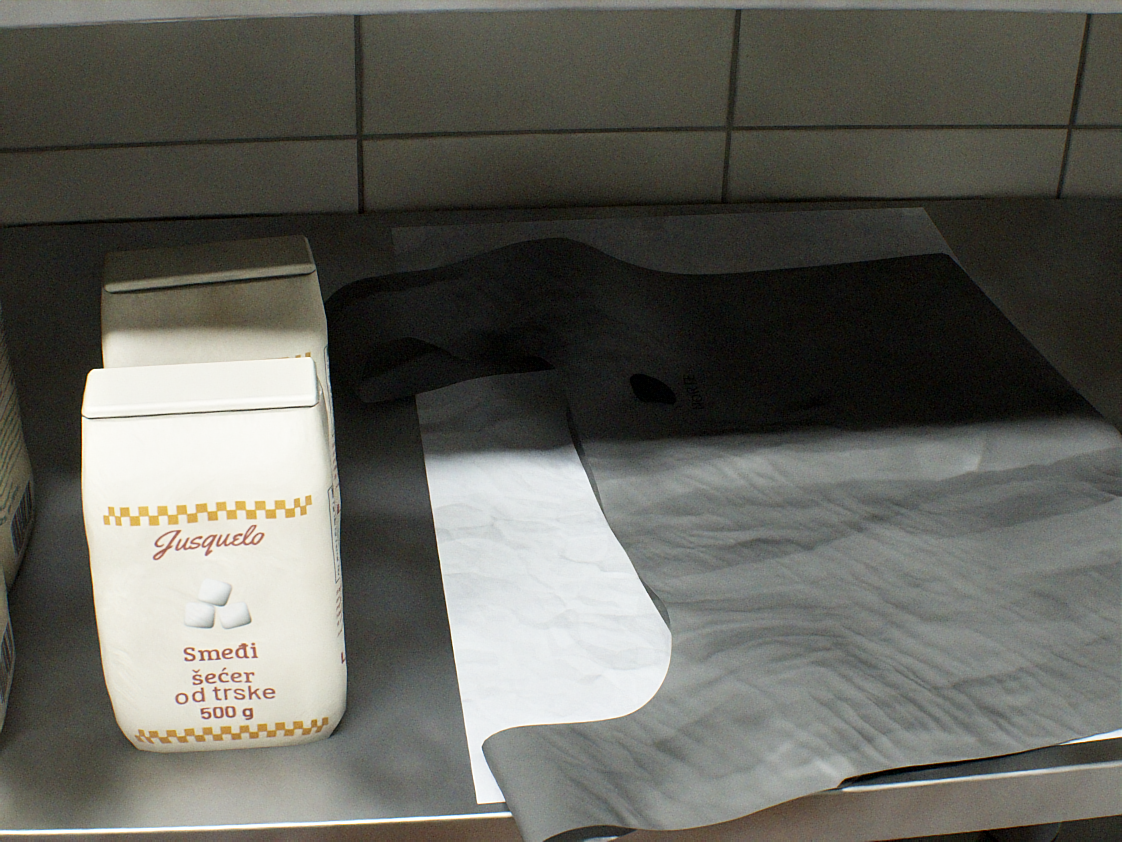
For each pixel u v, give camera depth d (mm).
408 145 979
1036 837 728
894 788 632
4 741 634
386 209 999
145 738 626
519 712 658
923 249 965
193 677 613
